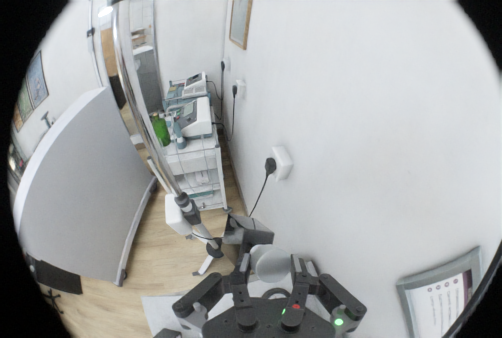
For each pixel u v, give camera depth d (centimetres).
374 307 17.6
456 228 7.0
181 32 94.4
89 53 53.3
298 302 7.9
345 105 23.0
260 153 72.2
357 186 23.9
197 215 49.7
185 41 103.3
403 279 13.1
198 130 77.8
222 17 96.4
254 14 45.8
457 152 7.3
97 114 53.3
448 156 8.6
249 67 64.9
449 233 7.9
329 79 24.6
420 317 6.5
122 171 86.5
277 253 14.2
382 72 14.6
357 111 21.0
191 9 79.4
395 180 16.6
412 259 12.8
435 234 10.0
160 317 24.8
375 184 20.2
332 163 29.3
